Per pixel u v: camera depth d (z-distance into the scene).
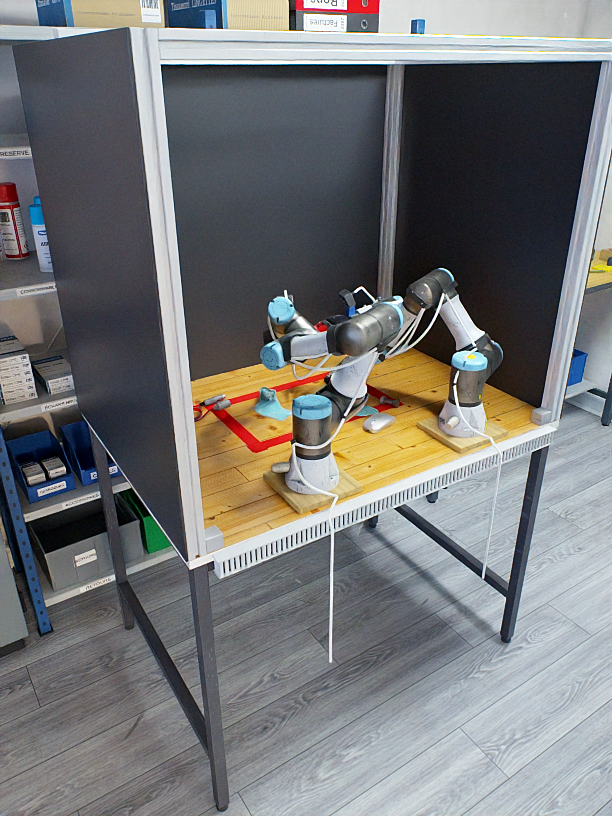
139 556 2.440
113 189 1.128
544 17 3.106
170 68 1.714
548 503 2.976
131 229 1.099
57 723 1.985
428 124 2.015
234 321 2.110
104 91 1.042
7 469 1.997
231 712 2.016
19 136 1.949
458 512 2.919
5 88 2.023
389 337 1.418
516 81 1.713
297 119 1.958
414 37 1.148
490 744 1.916
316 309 2.265
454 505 2.966
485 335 1.791
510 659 2.191
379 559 2.642
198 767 1.857
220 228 1.961
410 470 1.633
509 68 1.721
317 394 1.536
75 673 2.149
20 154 1.698
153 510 1.458
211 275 2.004
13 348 1.991
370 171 2.166
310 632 2.301
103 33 0.981
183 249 1.924
